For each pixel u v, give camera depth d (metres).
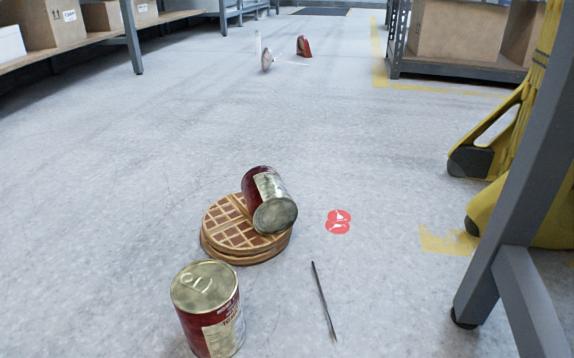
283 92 1.340
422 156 0.871
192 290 0.372
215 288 0.374
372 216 0.657
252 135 0.986
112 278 0.519
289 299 0.490
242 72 1.616
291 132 1.004
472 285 0.402
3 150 0.926
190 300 0.360
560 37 0.252
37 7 1.188
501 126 1.055
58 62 1.799
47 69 1.730
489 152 0.722
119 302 0.480
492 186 0.546
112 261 0.551
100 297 0.486
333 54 1.976
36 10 1.194
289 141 0.950
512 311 0.302
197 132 1.006
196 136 0.981
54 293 0.487
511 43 1.536
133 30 1.498
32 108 1.251
